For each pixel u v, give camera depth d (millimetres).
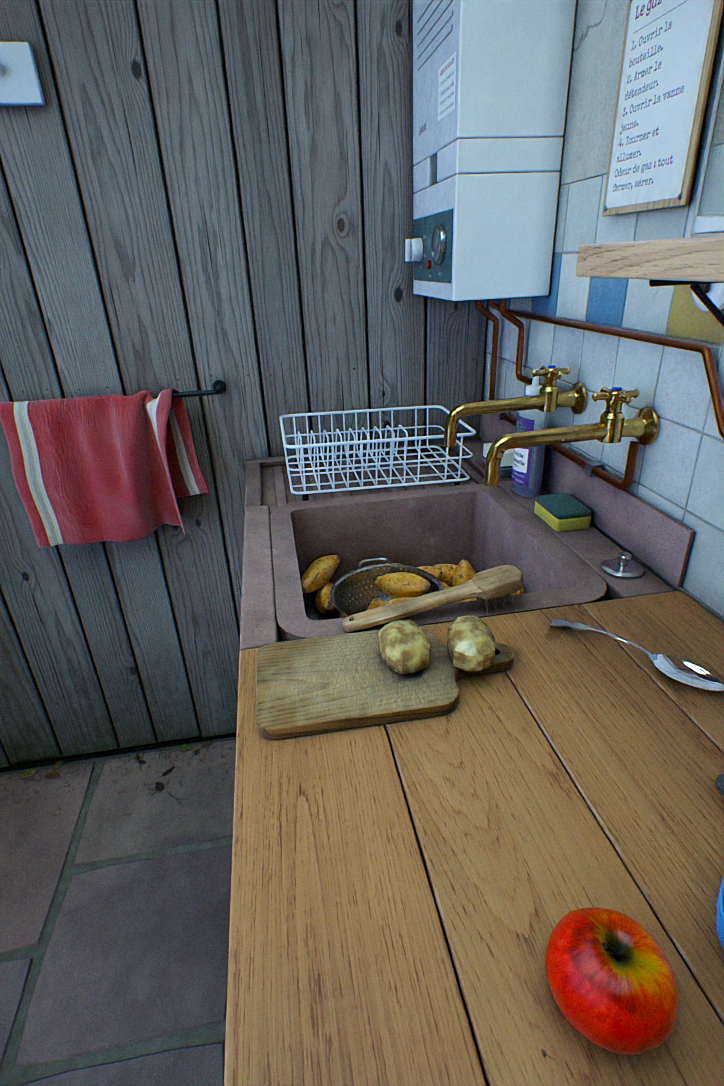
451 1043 353
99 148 1122
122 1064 1075
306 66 1122
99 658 1611
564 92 946
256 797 521
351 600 1079
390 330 1364
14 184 1122
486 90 926
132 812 1573
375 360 1388
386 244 1282
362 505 1150
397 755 559
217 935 1275
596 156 896
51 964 1235
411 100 1175
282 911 429
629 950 342
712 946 396
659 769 531
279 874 455
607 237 892
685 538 780
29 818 1569
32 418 1242
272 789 529
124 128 1116
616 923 354
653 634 717
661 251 436
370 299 1326
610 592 830
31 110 1079
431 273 1163
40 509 1329
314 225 1242
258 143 1163
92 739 1729
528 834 477
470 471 1320
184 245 1218
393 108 1176
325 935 412
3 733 1664
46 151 1109
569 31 911
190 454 1349
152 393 1283
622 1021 319
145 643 1616
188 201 1185
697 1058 341
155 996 1173
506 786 521
